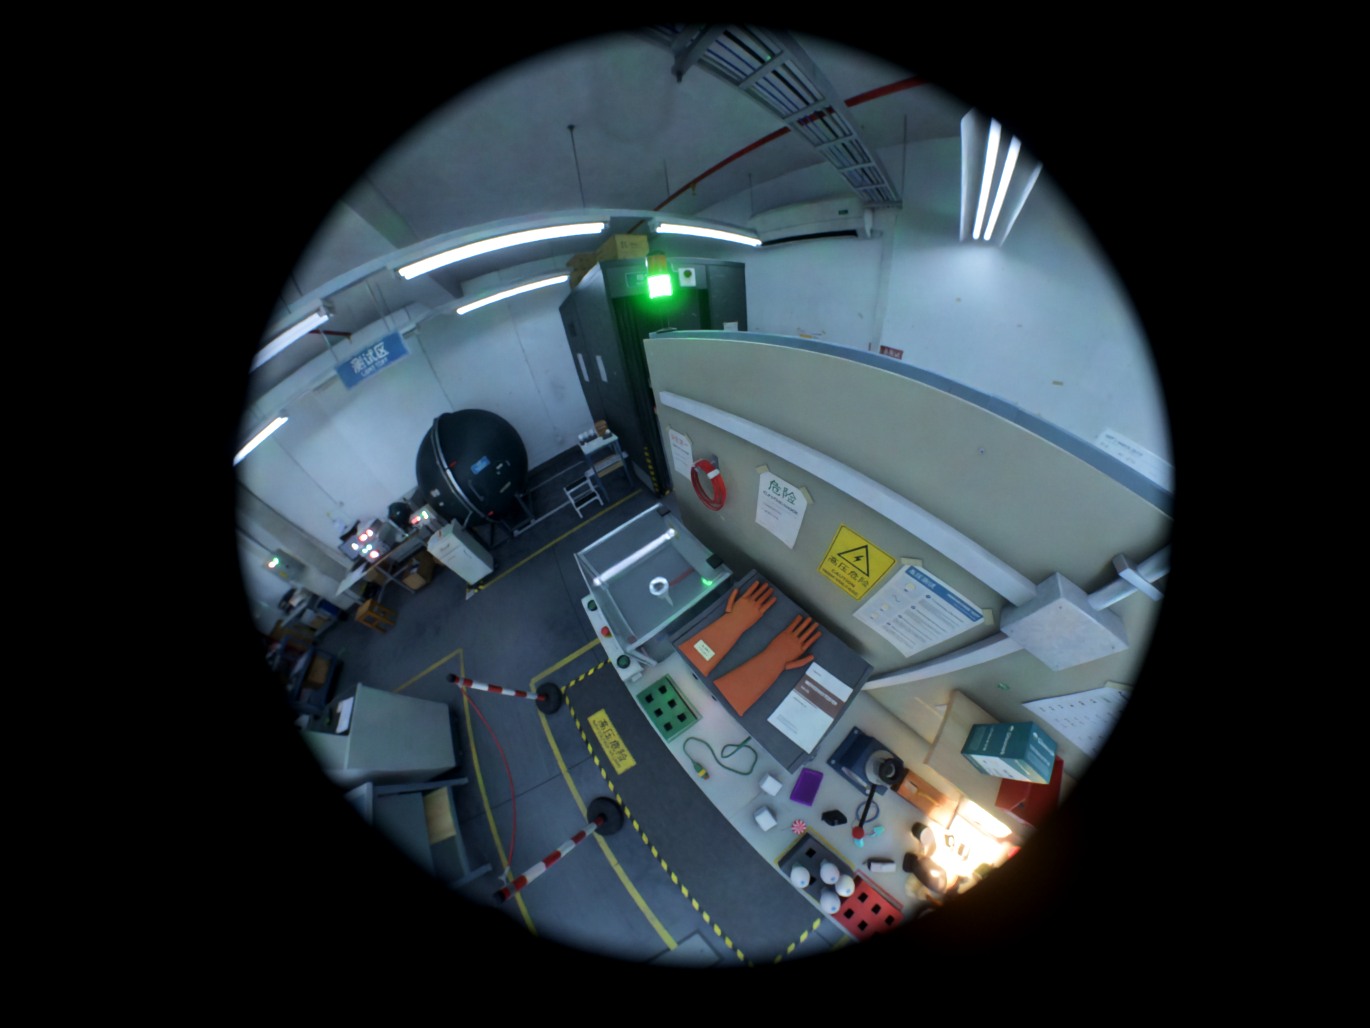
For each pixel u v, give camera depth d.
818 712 0.433
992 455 0.174
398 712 0.543
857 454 0.358
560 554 2.306
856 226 0.859
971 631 0.256
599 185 0.916
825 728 0.398
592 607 1.017
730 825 0.640
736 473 0.690
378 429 1.476
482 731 0.927
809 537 0.566
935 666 0.326
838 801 0.375
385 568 1.886
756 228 1.320
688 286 1.672
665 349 0.638
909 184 0.515
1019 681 0.167
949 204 0.449
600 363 2.157
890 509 0.324
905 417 0.260
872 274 1.110
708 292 1.811
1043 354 0.501
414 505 1.918
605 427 2.544
